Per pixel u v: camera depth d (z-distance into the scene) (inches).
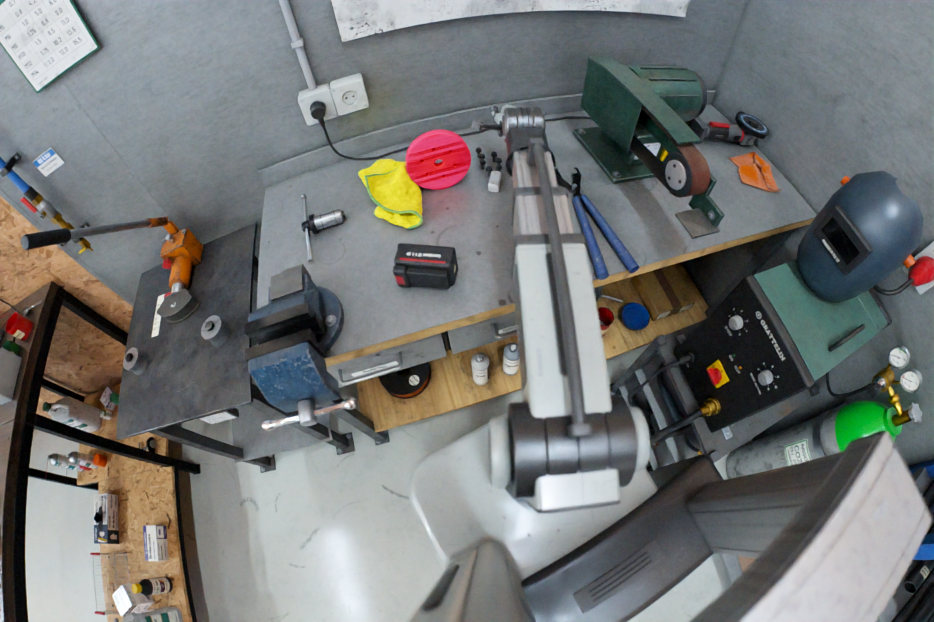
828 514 7.02
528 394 15.93
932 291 20.10
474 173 35.59
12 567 15.36
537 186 20.30
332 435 51.82
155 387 30.26
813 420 35.19
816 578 6.04
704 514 16.72
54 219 24.56
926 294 20.86
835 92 24.45
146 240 35.62
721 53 36.07
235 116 28.97
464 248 31.10
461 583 9.30
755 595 6.47
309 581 47.39
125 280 38.71
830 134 27.34
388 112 35.36
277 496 53.93
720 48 35.33
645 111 25.17
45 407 41.09
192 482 54.43
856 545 6.17
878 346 27.96
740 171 35.60
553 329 16.41
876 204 17.33
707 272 58.50
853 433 27.06
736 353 30.76
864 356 30.17
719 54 36.21
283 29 23.86
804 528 7.39
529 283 17.29
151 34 18.56
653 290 58.53
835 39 21.35
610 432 14.26
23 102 15.48
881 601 5.15
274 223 34.09
